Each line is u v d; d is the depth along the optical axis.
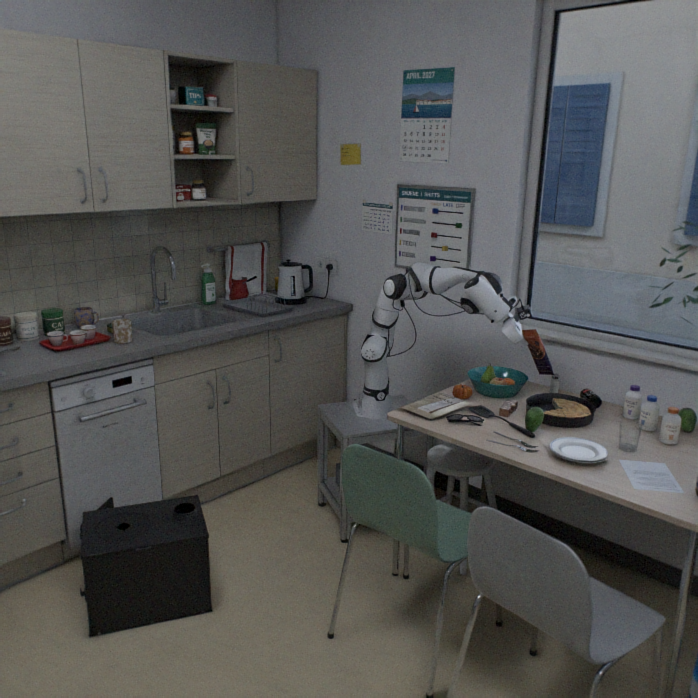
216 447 3.339
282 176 3.604
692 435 2.515
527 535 1.759
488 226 3.104
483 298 2.505
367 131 3.484
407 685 2.294
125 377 2.869
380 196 3.510
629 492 2.085
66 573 2.865
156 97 2.992
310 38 3.626
